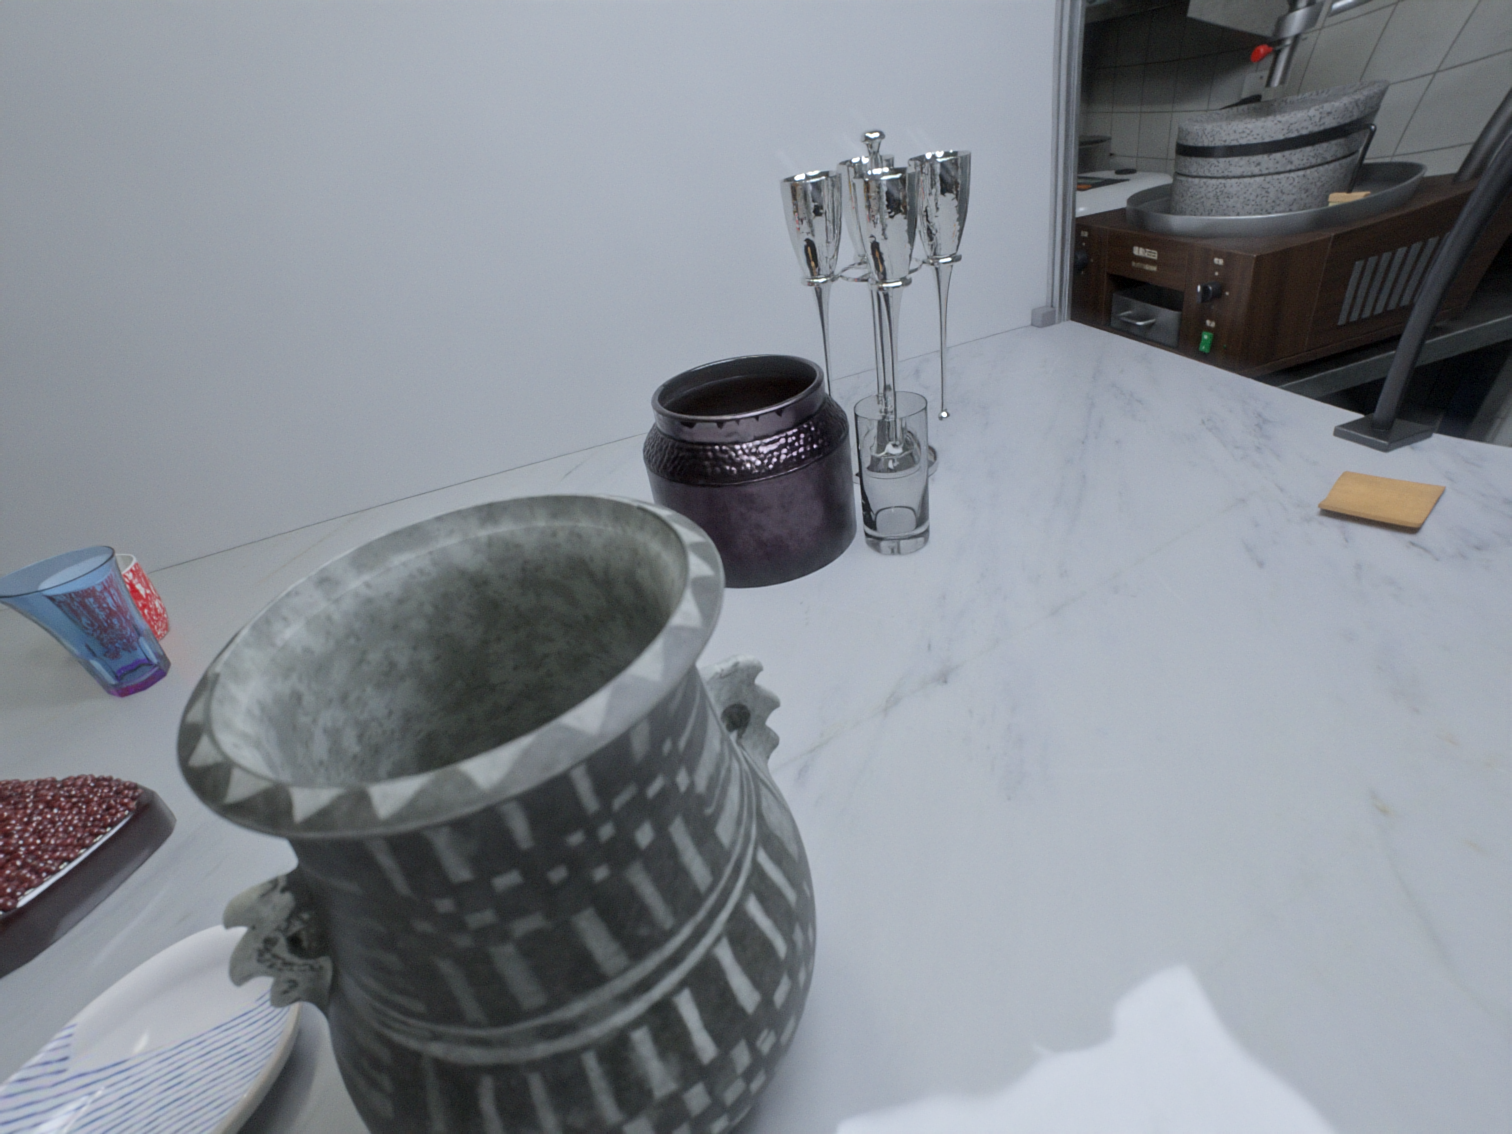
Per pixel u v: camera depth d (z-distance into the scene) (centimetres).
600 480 107.2
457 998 27.5
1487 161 115.5
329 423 104.0
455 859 24.8
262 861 58.0
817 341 122.4
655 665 25.4
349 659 35.3
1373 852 45.6
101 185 85.7
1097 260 136.2
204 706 26.7
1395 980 40.3
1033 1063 38.9
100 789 60.8
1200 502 79.9
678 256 109.5
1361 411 156.1
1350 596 64.4
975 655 65.5
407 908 25.8
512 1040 28.1
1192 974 41.3
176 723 74.4
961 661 65.1
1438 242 115.5
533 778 22.4
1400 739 51.9
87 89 82.8
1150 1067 38.0
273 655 31.5
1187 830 48.7
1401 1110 36.6
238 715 28.1
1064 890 46.7
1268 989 40.2
